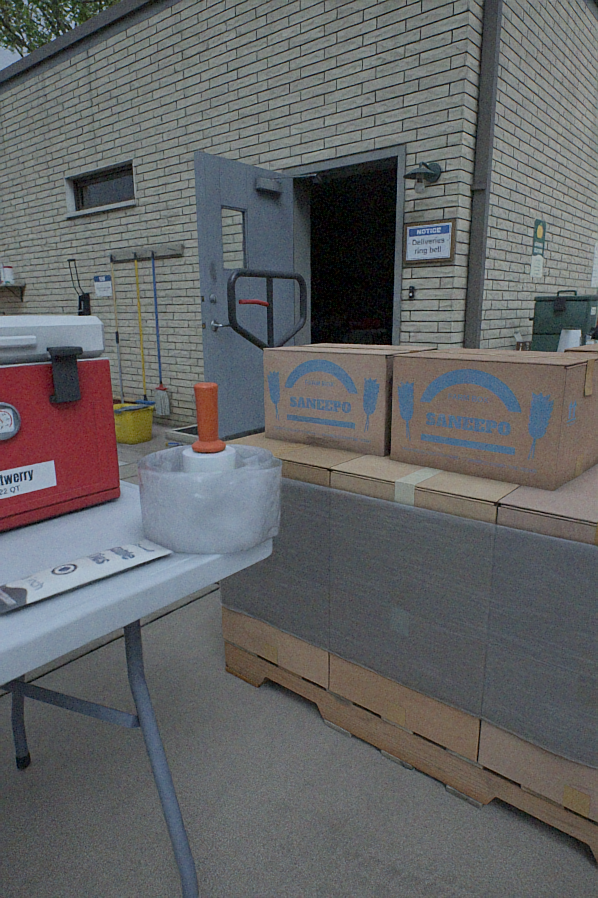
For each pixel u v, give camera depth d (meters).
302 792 1.363
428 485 1.245
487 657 1.220
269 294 2.055
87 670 1.833
